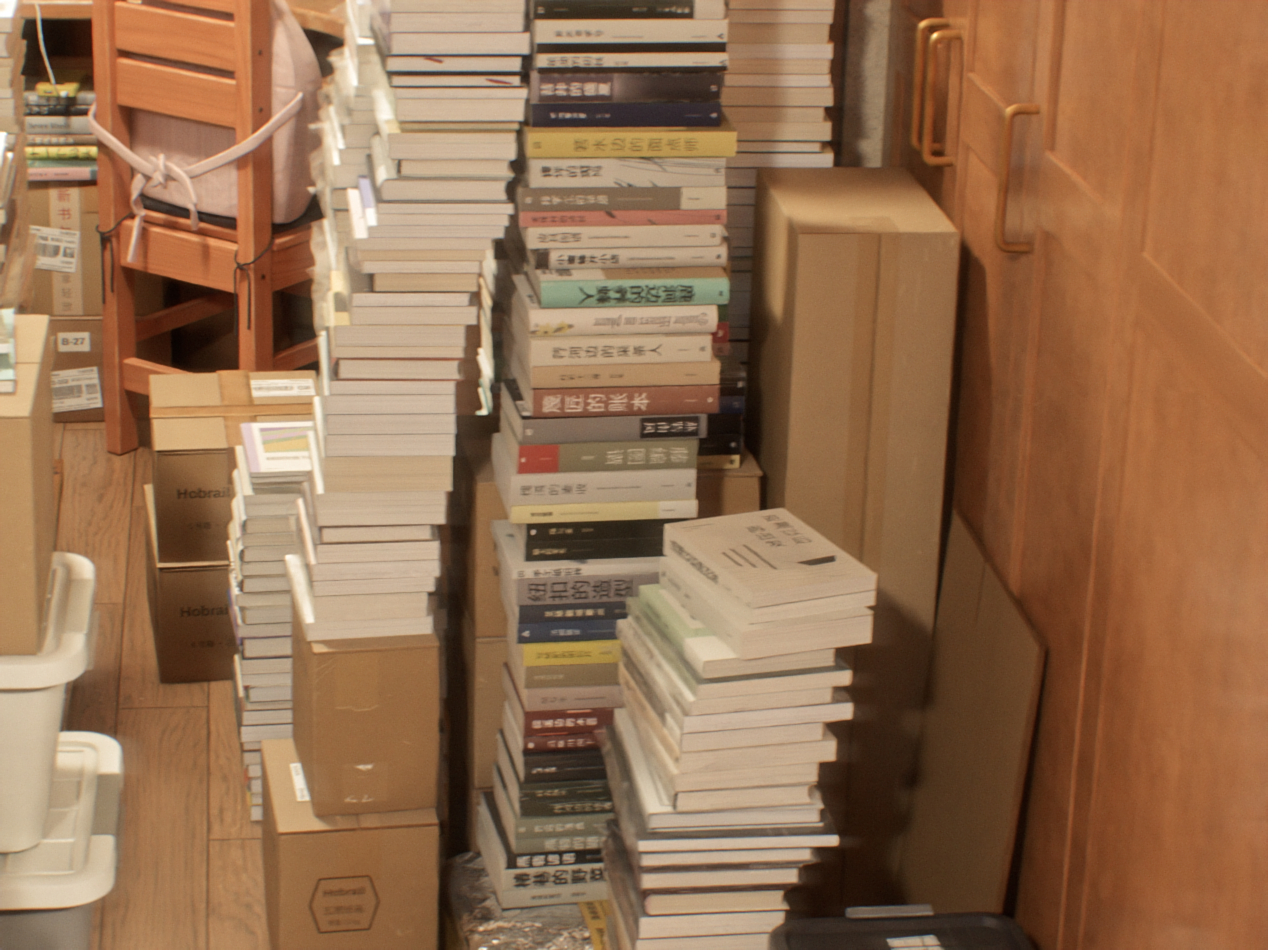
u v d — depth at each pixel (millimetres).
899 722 3686
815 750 3209
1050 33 3159
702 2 3342
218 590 4408
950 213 3611
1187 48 2699
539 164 3375
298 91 4973
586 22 3329
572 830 3535
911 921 3214
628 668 3352
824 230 3475
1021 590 3344
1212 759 2662
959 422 3617
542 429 3417
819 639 3192
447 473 3464
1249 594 2558
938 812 3571
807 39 3707
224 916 3796
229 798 4100
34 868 3280
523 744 3502
